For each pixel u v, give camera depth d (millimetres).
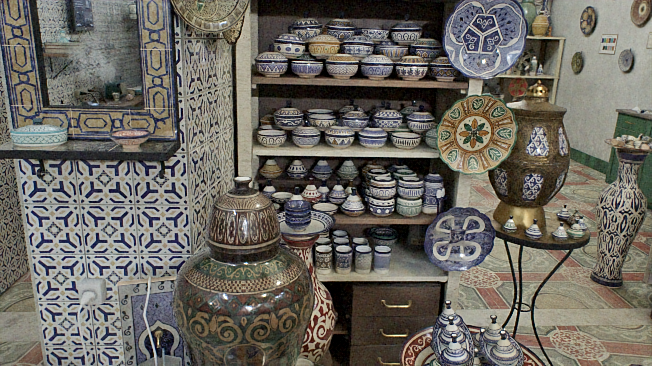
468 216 1932
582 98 6504
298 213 1602
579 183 5577
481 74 1775
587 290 3153
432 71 1855
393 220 1955
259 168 2287
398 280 2029
